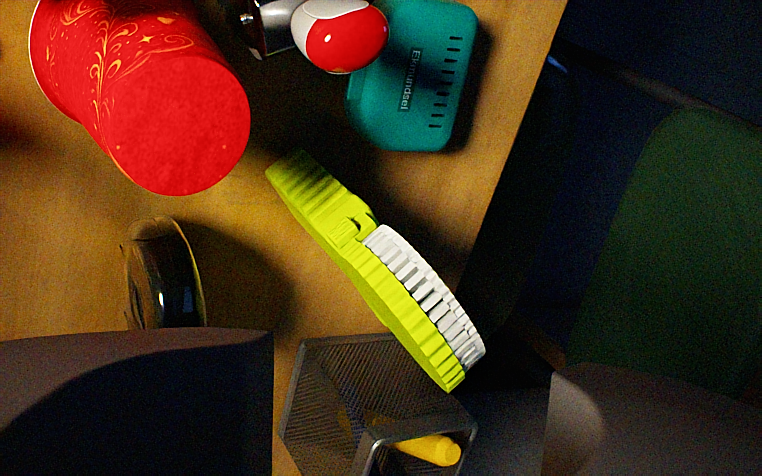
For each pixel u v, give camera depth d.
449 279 0.507
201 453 0.079
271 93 0.372
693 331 0.751
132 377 0.067
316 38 0.260
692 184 0.758
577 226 1.798
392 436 0.394
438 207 0.469
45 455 0.052
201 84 0.234
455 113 0.404
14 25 0.294
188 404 0.076
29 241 0.341
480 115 0.451
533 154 0.869
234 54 0.352
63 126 0.324
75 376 0.058
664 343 0.787
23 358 0.062
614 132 1.707
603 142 1.702
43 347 0.068
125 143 0.230
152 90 0.227
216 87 0.237
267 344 0.104
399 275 0.290
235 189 0.387
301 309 0.450
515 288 0.971
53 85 0.292
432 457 0.410
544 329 1.717
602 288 0.878
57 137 0.325
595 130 1.668
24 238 0.339
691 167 0.760
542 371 0.975
